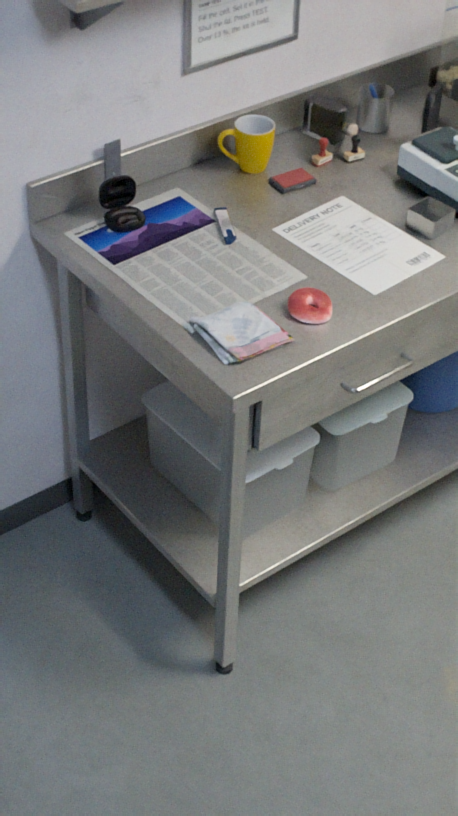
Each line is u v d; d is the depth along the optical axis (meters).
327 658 2.908
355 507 2.955
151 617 2.979
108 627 2.953
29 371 2.913
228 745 2.725
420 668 2.896
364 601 3.038
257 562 2.817
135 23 2.560
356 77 3.026
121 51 2.577
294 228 2.672
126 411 3.204
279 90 2.918
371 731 2.765
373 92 2.921
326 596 3.046
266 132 2.759
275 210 2.725
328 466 3.055
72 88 2.552
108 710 2.781
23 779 2.646
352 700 2.824
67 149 2.629
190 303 2.464
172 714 2.779
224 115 2.844
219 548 2.612
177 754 2.704
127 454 3.062
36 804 2.604
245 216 2.703
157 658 2.891
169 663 2.882
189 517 2.913
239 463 2.437
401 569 3.119
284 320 2.436
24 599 3.006
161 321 2.420
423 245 2.642
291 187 2.777
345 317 2.450
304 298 2.450
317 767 2.693
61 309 2.784
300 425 2.470
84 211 2.696
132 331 2.633
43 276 2.780
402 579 3.094
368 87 2.992
